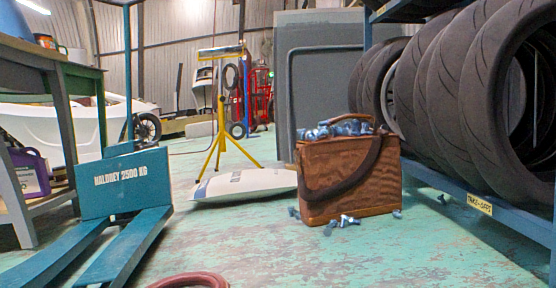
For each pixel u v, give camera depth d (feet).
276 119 9.672
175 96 36.935
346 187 5.474
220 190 6.360
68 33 35.452
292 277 3.952
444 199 6.391
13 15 4.853
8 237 5.448
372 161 5.582
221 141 9.273
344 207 5.573
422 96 4.215
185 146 18.823
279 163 10.783
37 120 15.396
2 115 14.783
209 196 6.270
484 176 3.592
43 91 5.276
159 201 5.637
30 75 5.024
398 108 4.757
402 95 4.653
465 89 3.257
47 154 16.280
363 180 5.608
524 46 4.940
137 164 5.320
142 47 39.249
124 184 5.312
